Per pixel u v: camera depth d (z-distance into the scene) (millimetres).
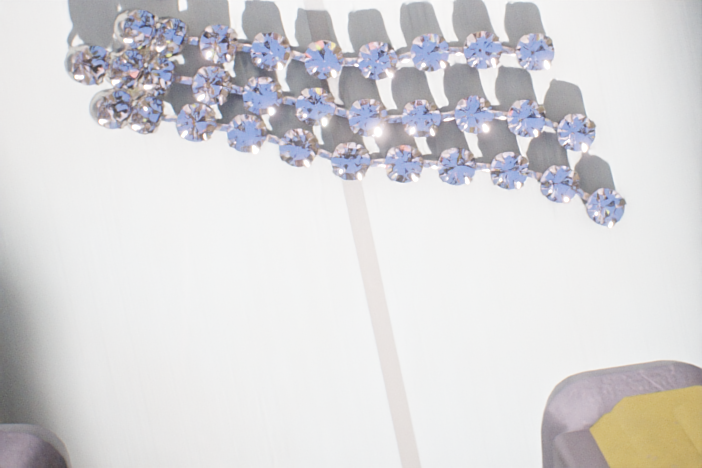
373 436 205
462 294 205
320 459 204
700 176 208
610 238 207
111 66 188
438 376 205
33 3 199
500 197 206
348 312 204
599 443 85
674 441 82
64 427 201
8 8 199
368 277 204
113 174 201
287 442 204
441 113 205
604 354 207
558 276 207
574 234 207
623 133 207
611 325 207
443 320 205
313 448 204
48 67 199
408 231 204
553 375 207
